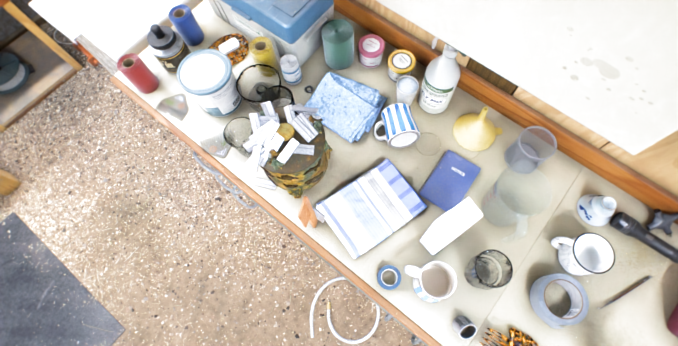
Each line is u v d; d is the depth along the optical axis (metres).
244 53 1.116
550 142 0.988
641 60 0.367
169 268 1.741
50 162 1.940
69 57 2.043
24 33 2.205
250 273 1.729
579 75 0.425
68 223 1.825
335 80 1.027
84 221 1.826
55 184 1.897
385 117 0.965
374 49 1.039
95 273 1.739
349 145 1.006
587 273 0.830
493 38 0.465
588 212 0.910
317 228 0.928
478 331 0.841
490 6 0.432
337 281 1.710
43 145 1.974
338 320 1.652
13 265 1.755
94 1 1.208
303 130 0.797
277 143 0.781
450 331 0.842
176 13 1.054
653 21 0.334
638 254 0.895
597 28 0.371
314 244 0.915
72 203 1.860
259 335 1.636
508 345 0.815
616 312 0.851
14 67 1.988
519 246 0.906
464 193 0.942
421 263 0.895
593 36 0.380
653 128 0.415
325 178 0.974
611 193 0.949
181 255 1.761
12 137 1.993
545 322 0.843
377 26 1.091
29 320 1.669
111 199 1.864
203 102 0.964
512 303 0.861
